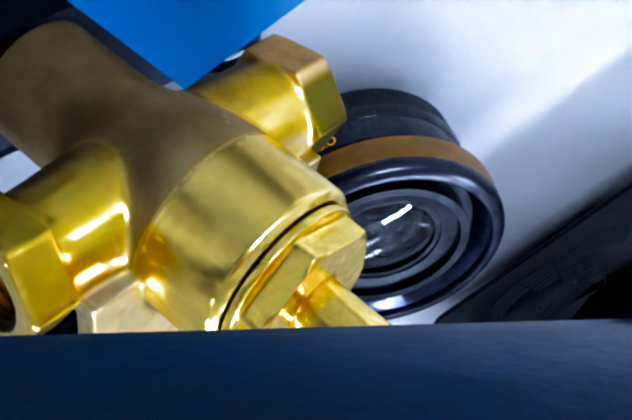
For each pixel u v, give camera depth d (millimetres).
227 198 148
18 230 142
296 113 175
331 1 269
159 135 154
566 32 292
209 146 153
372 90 282
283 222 147
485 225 285
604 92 313
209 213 147
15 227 142
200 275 147
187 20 89
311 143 180
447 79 297
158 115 157
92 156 154
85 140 159
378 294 296
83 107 161
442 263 293
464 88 301
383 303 303
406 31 281
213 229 147
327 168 261
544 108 313
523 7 283
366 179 257
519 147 324
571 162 334
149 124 156
